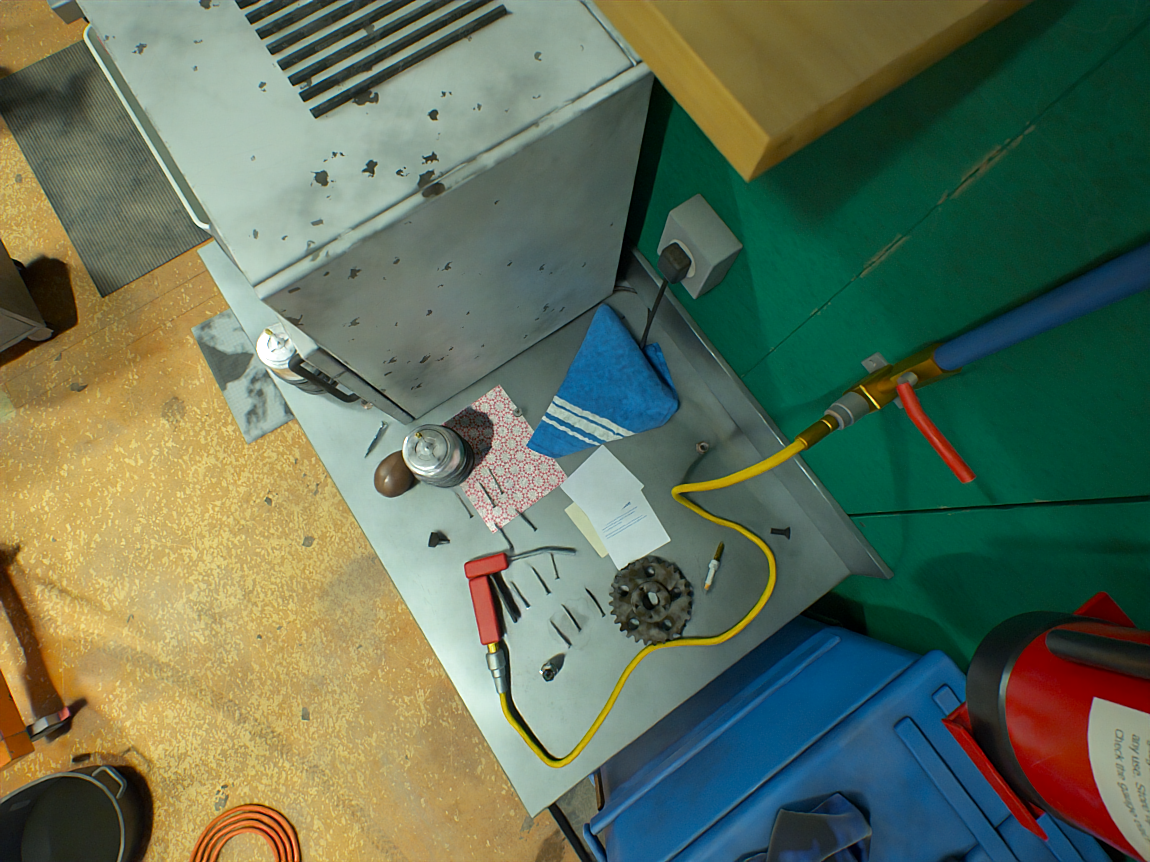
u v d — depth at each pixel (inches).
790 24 6.23
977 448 17.62
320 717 60.84
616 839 26.27
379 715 60.87
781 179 18.22
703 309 28.67
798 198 18.04
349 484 31.86
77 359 69.99
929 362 15.60
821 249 18.49
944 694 22.85
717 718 30.41
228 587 63.88
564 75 17.37
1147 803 10.95
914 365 16.20
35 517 65.66
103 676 61.80
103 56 40.34
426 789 59.28
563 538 31.17
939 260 14.83
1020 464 16.50
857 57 6.14
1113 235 11.09
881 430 21.45
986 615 22.62
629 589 29.96
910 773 22.49
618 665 29.70
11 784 59.48
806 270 19.78
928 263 15.19
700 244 22.08
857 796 22.31
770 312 23.37
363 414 32.77
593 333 32.66
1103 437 13.75
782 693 28.44
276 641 62.58
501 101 17.16
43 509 65.87
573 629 30.10
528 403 32.91
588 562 30.88
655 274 30.89
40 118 77.57
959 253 14.21
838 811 21.81
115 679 61.73
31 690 61.50
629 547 31.04
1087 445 14.25
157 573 64.23
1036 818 15.06
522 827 58.48
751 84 6.06
